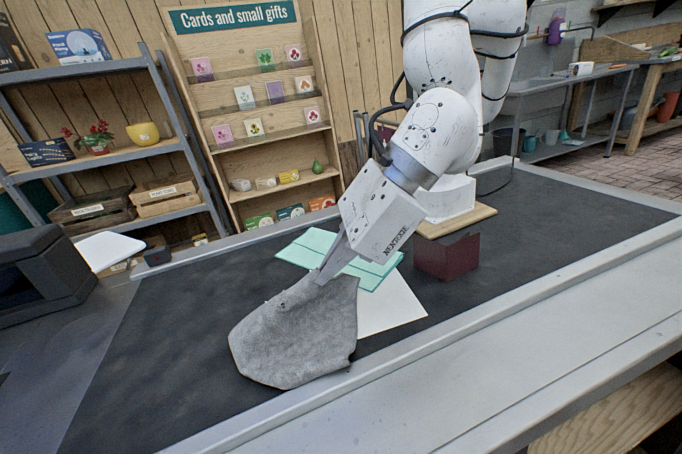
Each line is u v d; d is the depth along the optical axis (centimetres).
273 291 57.6
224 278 64.0
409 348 40.5
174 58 170.9
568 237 58.9
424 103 32.0
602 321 41.8
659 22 338.2
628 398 67.7
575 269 49.1
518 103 234.4
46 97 180.0
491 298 47.8
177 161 217.6
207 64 194.8
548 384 33.8
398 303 49.8
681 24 346.5
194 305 57.4
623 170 272.8
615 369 34.2
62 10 168.6
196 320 53.5
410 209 31.7
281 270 63.5
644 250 52.7
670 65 266.5
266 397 38.5
